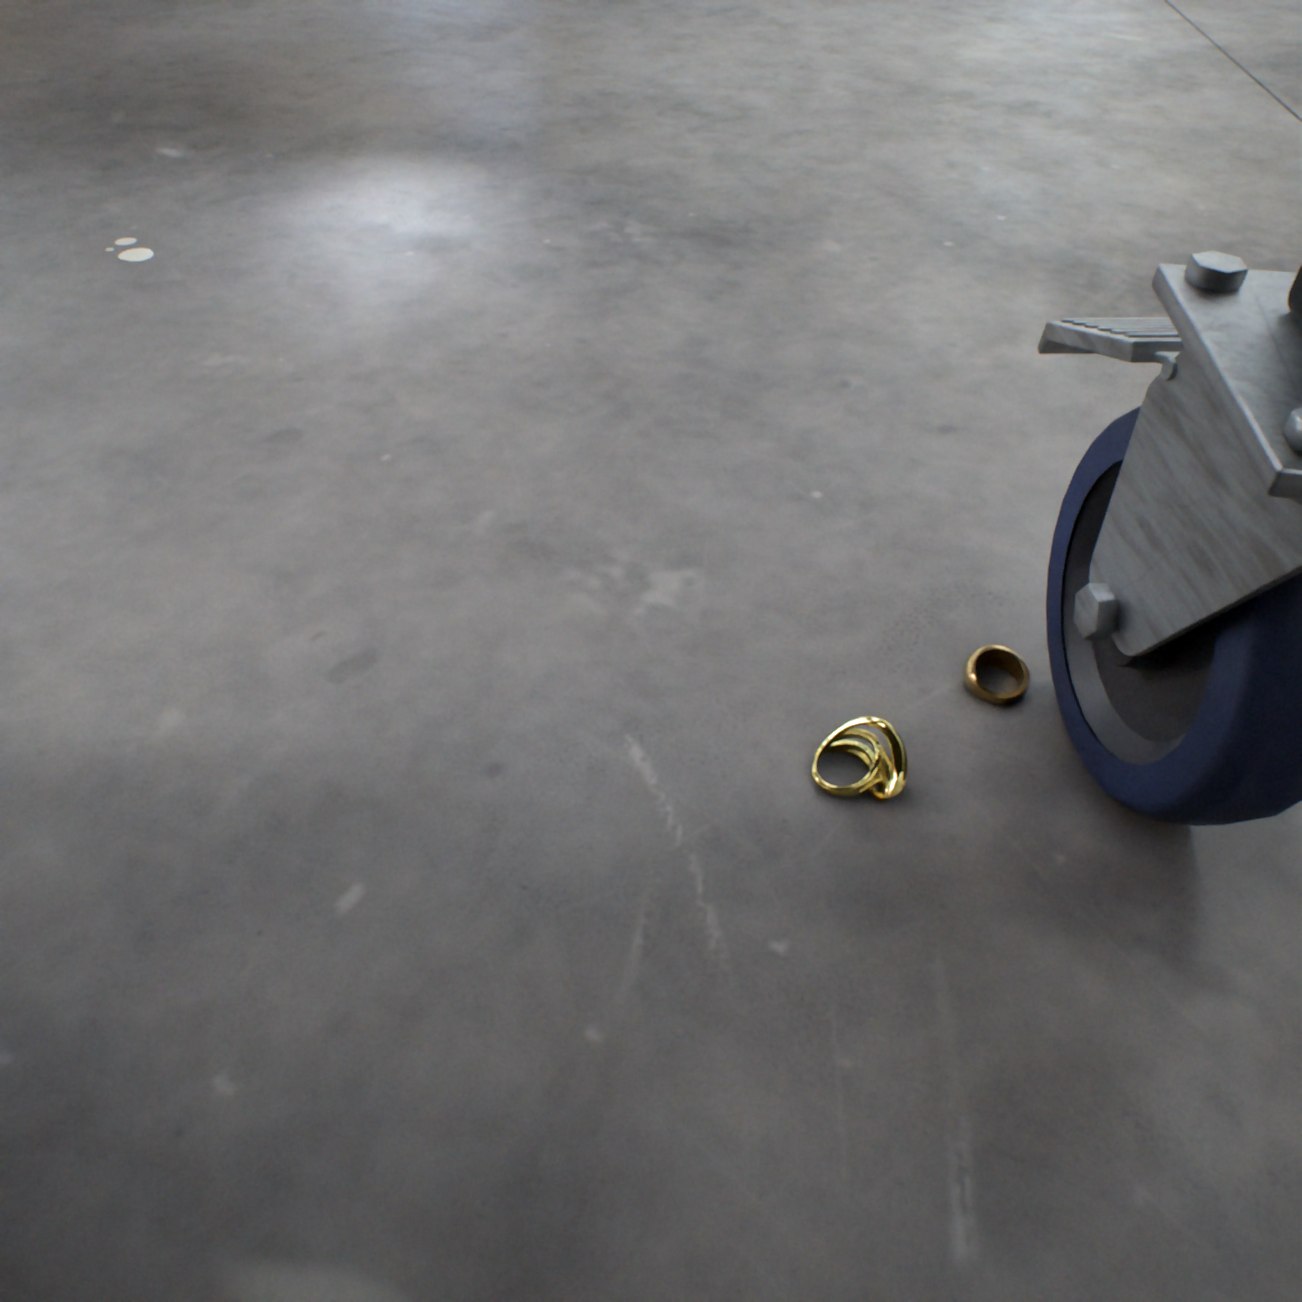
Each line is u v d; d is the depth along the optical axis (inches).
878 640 15.16
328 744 13.46
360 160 30.35
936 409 20.21
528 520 17.22
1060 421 19.96
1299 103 36.80
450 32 42.13
